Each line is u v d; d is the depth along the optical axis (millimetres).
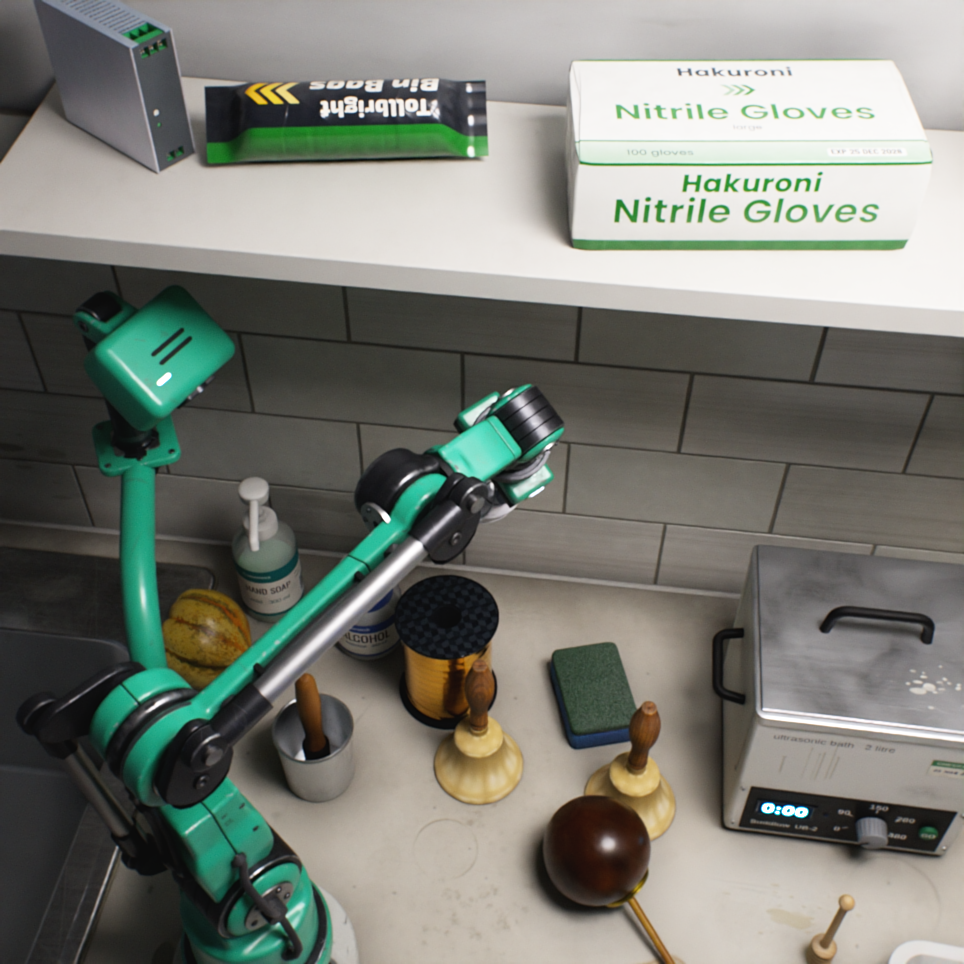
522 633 1263
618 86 810
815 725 972
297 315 1090
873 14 842
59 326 1138
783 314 782
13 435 1256
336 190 845
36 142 880
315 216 825
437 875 1090
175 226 817
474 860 1099
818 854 1105
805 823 1082
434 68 910
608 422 1136
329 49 910
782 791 1049
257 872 838
